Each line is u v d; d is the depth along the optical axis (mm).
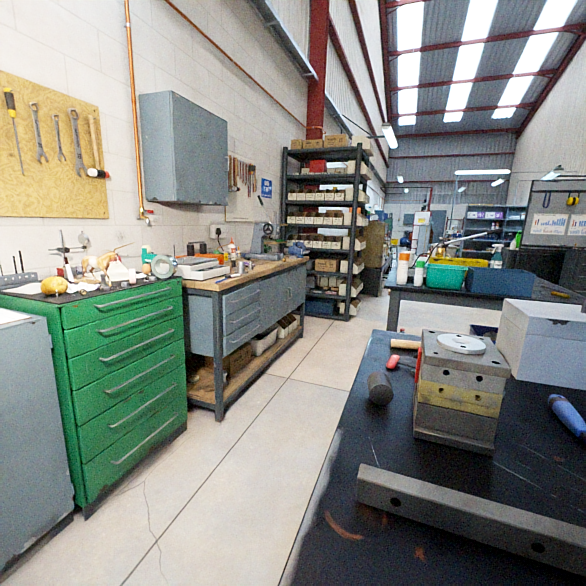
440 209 17451
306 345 3289
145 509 1391
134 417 1490
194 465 1647
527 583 345
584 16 9458
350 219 3904
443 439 556
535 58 11152
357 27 7149
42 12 1409
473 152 16413
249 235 3451
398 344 979
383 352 953
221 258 2410
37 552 1200
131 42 1797
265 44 3317
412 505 410
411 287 1954
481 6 9547
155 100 1889
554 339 763
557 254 4908
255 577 1140
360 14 7440
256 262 2727
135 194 1985
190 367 2422
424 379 561
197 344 1984
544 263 4995
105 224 1813
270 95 3468
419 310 4774
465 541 389
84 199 1663
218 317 1840
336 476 482
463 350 549
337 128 6492
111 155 1801
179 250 2423
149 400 1571
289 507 1423
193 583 1115
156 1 1973
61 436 1220
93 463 1307
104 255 1386
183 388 1816
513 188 15362
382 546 379
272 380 2548
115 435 1397
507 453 543
